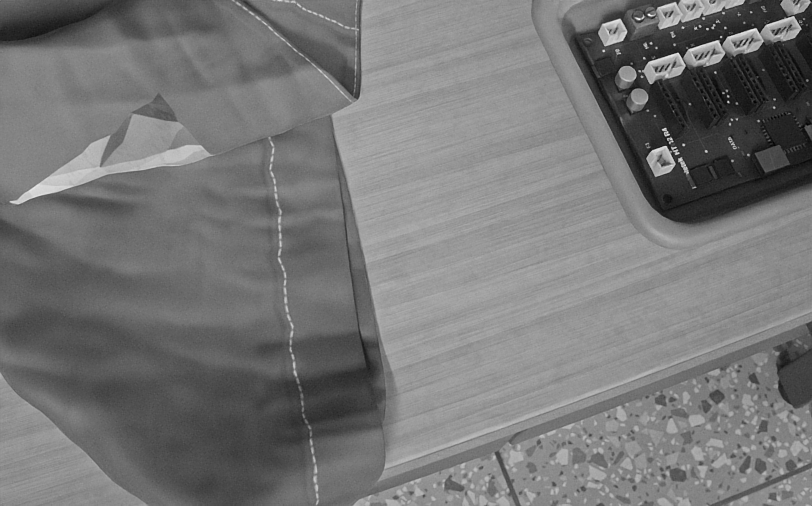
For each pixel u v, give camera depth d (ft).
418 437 1.248
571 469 3.588
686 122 1.405
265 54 1.382
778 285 1.328
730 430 3.640
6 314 1.272
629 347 1.294
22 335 1.259
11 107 1.275
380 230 1.362
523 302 1.320
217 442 1.200
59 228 1.346
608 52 1.451
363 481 1.193
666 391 3.704
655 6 1.494
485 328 1.306
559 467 3.592
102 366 1.246
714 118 1.377
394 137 1.420
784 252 1.347
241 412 1.231
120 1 1.349
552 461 3.601
